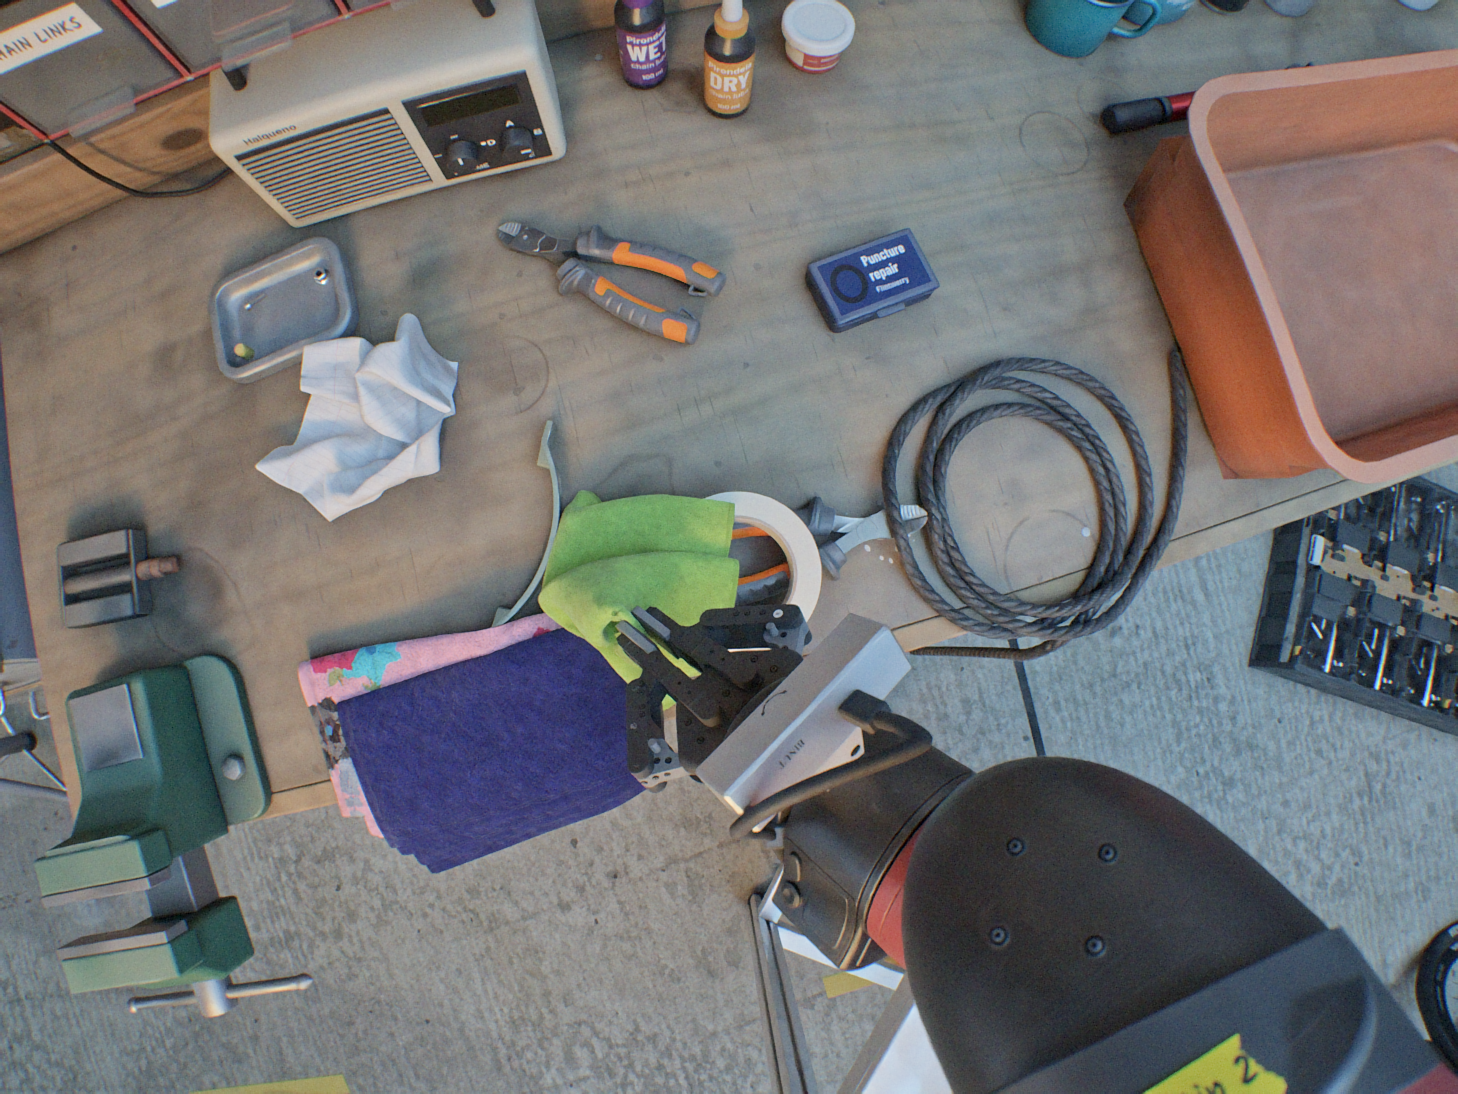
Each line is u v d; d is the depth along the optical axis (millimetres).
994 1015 134
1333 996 104
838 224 600
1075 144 609
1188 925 122
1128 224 603
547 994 1410
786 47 600
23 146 517
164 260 598
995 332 593
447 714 537
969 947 147
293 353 569
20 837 1422
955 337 593
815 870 306
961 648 752
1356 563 1345
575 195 601
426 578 576
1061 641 568
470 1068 1394
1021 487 583
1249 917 120
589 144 605
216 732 551
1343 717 1456
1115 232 602
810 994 1412
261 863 1426
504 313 593
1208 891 127
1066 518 581
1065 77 615
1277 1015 103
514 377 589
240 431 585
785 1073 798
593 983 1413
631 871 1432
